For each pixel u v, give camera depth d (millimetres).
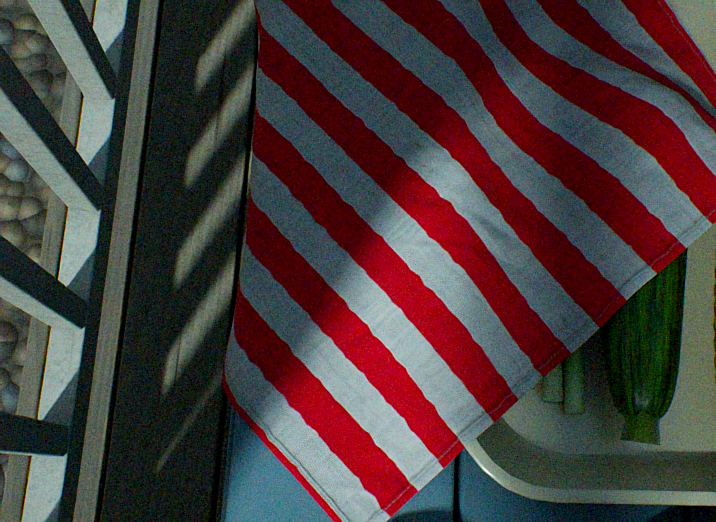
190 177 1095
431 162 530
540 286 527
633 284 502
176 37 1137
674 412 530
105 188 948
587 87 550
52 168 806
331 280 538
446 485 515
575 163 538
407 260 526
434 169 529
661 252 502
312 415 519
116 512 1001
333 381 524
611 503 489
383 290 529
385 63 562
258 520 505
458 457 529
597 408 528
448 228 519
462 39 547
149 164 1096
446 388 498
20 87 682
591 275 520
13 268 693
